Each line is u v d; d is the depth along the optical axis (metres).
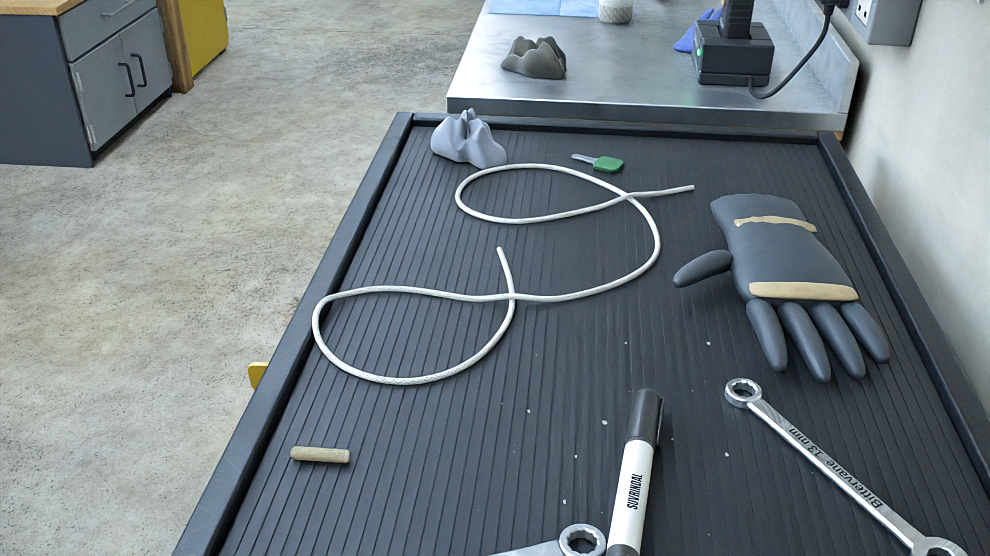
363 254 0.713
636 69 1.090
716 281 0.683
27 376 1.924
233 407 1.844
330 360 0.594
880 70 0.921
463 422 0.547
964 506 0.488
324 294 0.650
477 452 0.524
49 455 1.720
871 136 0.939
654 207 0.783
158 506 1.612
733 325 0.633
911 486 0.502
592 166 0.852
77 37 2.640
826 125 0.985
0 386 1.894
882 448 0.529
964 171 0.707
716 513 0.484
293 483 0.502
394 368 0.590
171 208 2.577
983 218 0.669
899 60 0.867
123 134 3.027
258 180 2.732
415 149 0.883
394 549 0.464
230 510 0.477
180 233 2.454
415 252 0.718
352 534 0.472
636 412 0.530
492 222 0.760
